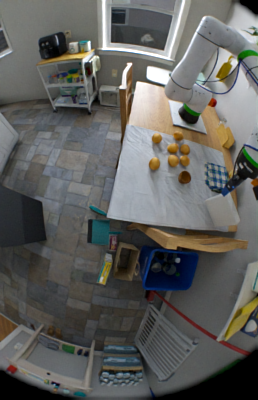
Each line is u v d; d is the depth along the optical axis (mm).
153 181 570
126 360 410
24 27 504
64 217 1222
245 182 509
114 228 1204
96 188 1329
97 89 1615
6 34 480
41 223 1130
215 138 686
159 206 534
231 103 602
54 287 968
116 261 933
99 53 1044
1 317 642
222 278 456
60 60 868
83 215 1236
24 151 1466
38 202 1175
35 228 993
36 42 797
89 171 1389
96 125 1605
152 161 548
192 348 225
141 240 1170
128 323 840
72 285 994
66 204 1266
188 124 688
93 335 757
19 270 989
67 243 1139
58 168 1393
